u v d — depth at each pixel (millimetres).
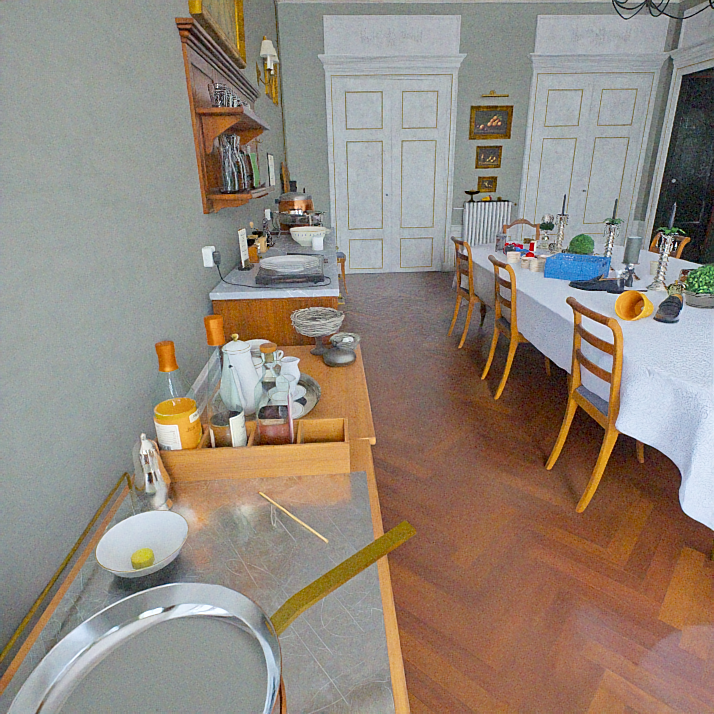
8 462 808
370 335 4443
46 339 927
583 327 2091
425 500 2218
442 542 1967
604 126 6578
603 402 2080
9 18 854
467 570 1828
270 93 4662
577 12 6081
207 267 2131
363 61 6078
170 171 1685
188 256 1858
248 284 2164
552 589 1739
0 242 809
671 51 6134
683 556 1874
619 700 1375
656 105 6525
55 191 976
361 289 6161
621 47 6237
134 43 1410
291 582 742
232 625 606
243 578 751
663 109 6476
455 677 1444
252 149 3424
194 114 1960
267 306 2078
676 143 6444
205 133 2092
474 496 2239
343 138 6440
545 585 1756
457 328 4591
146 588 736
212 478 994
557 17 6065
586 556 1883
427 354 3962
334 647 640
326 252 2973
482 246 4494
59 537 945
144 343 1400
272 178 4558
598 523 2055
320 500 926
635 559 1864
